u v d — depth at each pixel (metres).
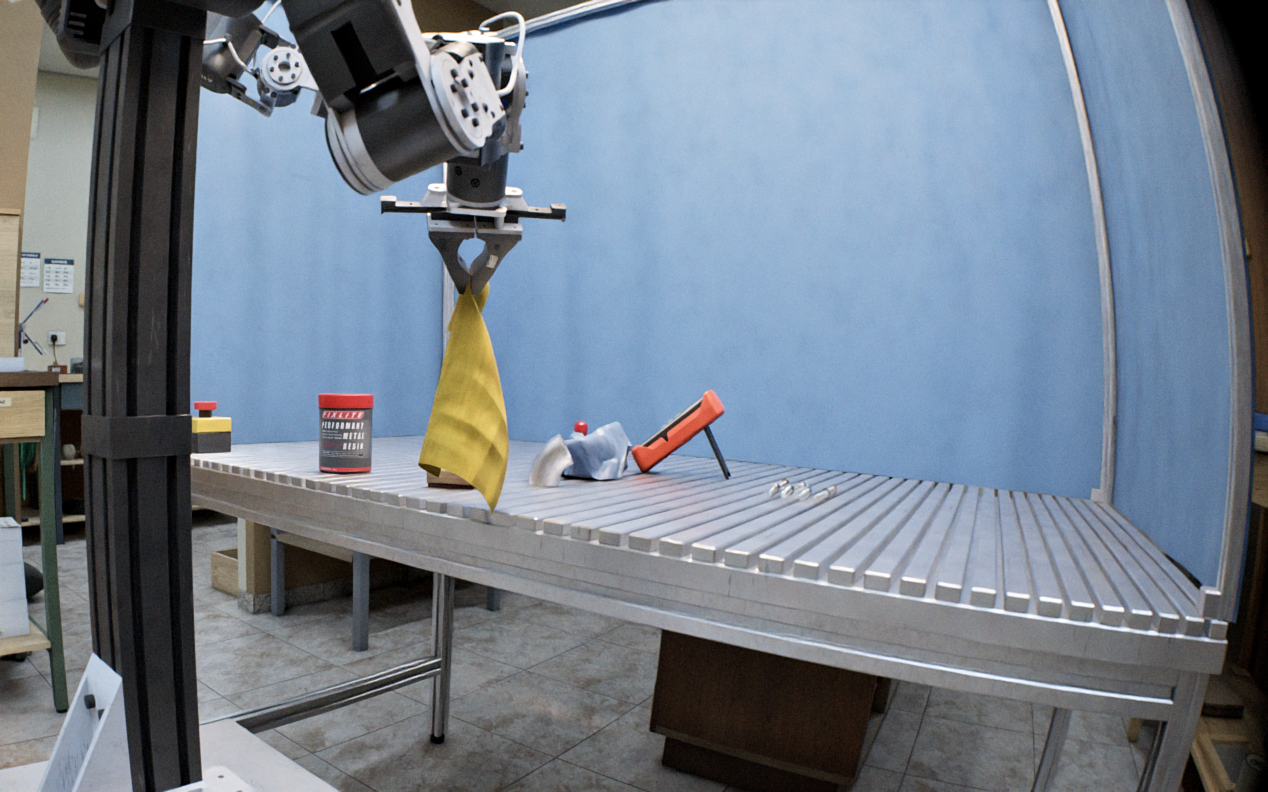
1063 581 0.347
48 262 4.408
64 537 4.237
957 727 1.505
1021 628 0.333
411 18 0.390
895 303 0.992
